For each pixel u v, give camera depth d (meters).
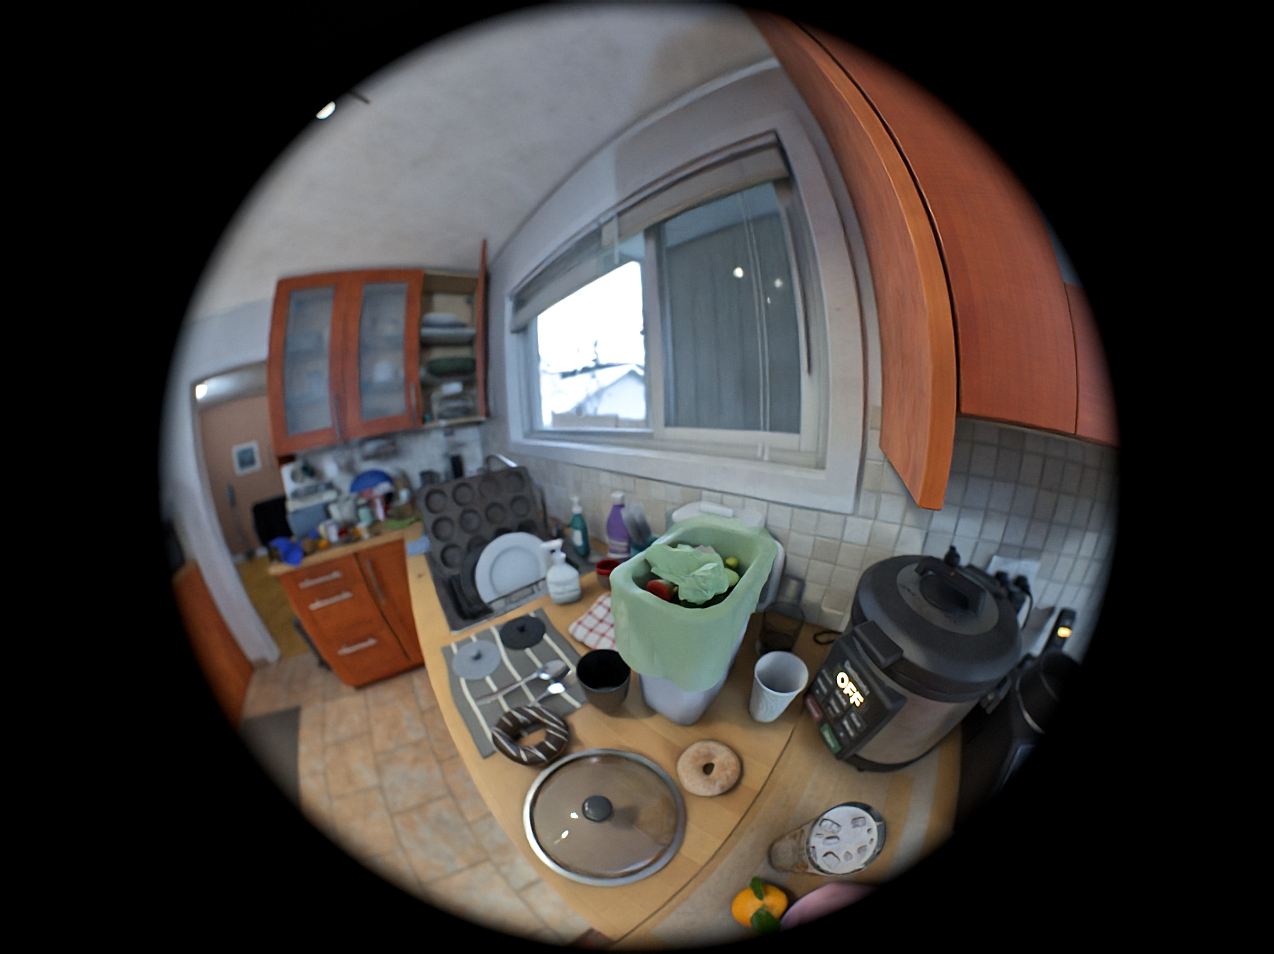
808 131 0.213
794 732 0.257
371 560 0.894
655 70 0.216
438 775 0.516
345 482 1.129
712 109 0.297
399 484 1.290
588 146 0.535
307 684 0.571
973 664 0.091
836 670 0.232
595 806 0.158
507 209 0.822
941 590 0.182
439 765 0.567
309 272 0.540
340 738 0.422
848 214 0.264
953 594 0.167
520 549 0.763
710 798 0.186
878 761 0.139
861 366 0.339
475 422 1.785
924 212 0.061
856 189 0.170
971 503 0.239
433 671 0.363
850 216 0.264
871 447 0.361
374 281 0.852
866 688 0.177
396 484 1.293
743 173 0.350
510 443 1.361
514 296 1.127
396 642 0.956
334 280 0.666
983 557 0.220
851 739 0.163
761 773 0.207
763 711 0.281
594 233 0.705
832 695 0.221
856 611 0.245
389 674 0.939
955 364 0.085
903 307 0.139
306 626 0.576
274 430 0.596
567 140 0.491
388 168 0.317
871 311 0.309
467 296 1.527
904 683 0.141
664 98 0.326
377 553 0.920
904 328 0.148
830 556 0.439
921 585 0.203
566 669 0.423
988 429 0.204
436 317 1.287
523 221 0.944
